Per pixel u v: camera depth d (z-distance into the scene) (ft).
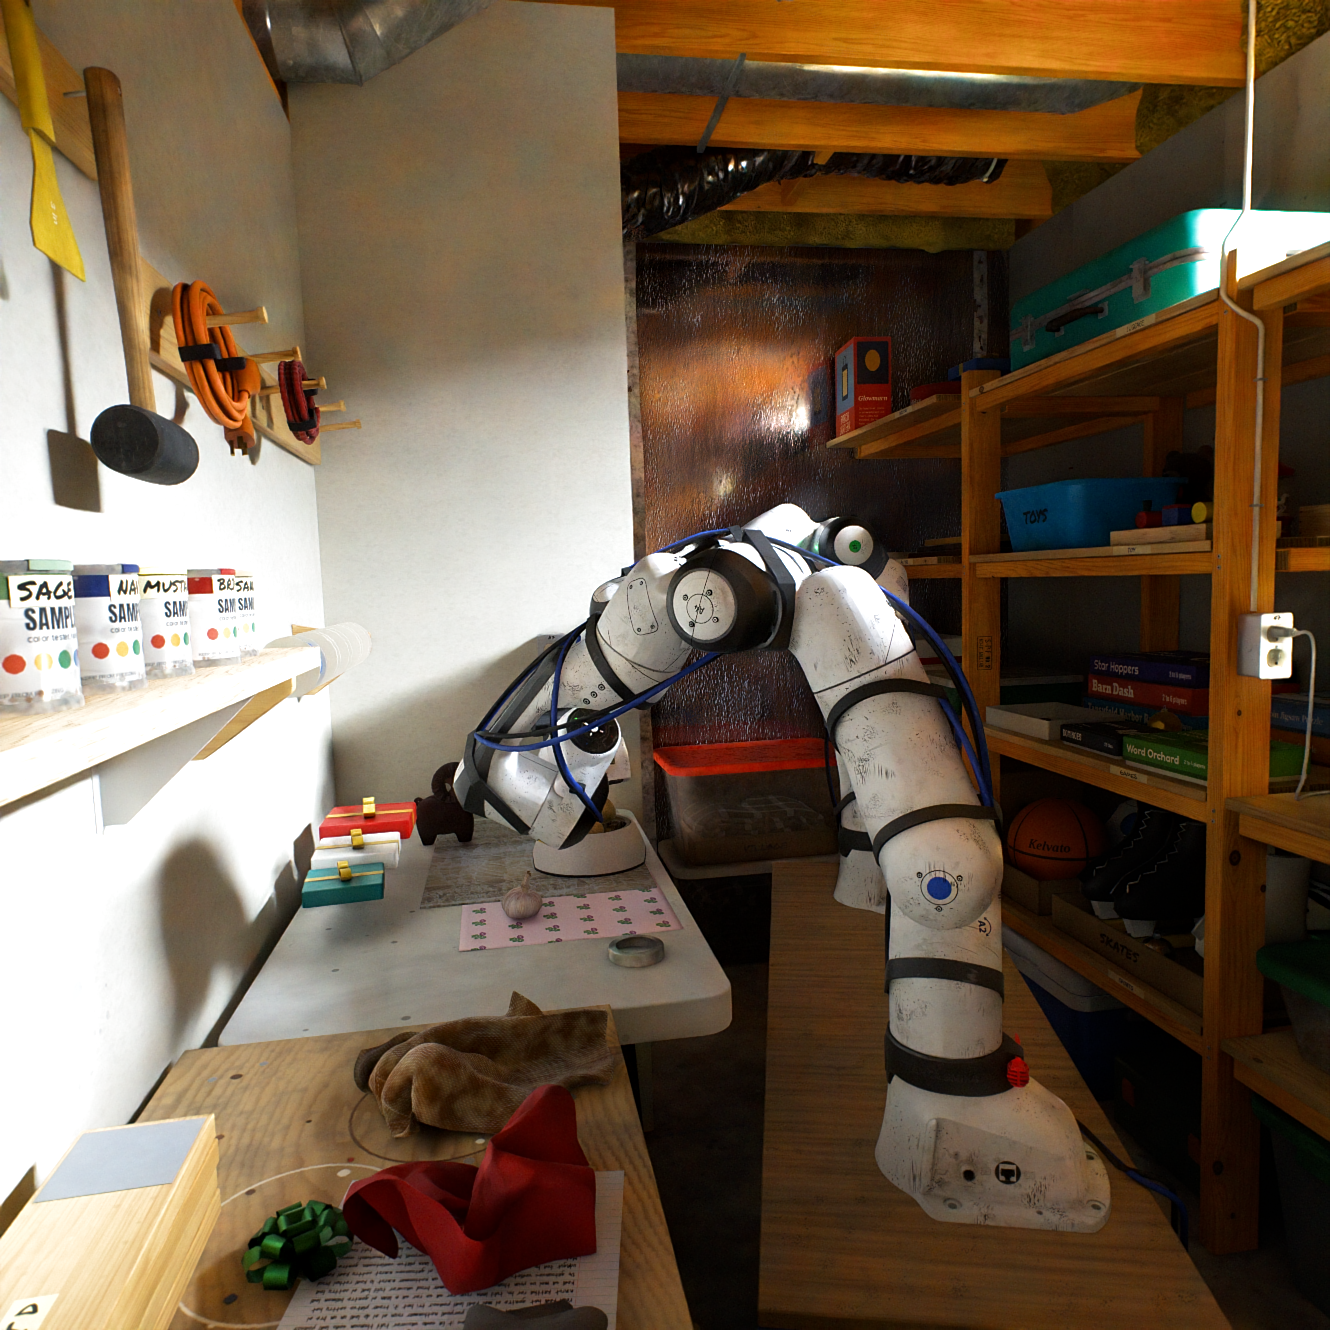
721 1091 7.331
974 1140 2.956
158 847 3.074
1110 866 6.754
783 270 10.255
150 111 3.353
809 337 10.368
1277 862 5.712
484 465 6.177
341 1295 2.002
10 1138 2.122
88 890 2.559
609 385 6.266
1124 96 8.499
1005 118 8.333
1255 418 5.021
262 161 5.029
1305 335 5.983
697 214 8.390
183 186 3.676
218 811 3.716
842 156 8.453
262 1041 3.283
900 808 2.864
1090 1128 3.370
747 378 10.293
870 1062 3.866
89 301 2.754
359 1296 1.998
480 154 6.005
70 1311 1.675
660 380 10.139
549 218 6.109
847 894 5.699
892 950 3.149
